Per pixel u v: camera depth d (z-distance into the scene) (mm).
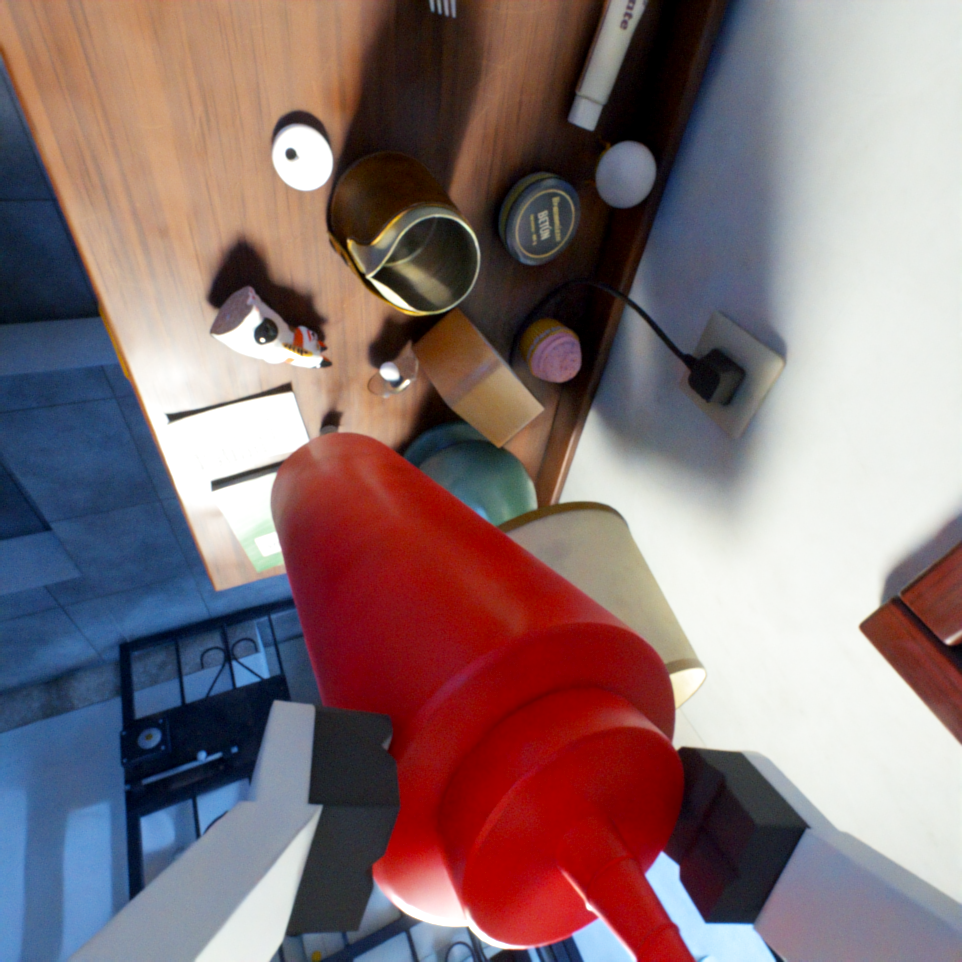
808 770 512
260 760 60
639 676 87
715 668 594
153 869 1311
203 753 1345
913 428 368
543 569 102
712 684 605
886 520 397
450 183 452
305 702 1806
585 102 431
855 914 70
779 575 492
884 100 341
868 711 444
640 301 570
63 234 1012
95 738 1487
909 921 67
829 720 479
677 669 420
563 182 470
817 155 383
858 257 375
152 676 1612
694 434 545
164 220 385
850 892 71
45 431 1068
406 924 1228
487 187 467
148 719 1428
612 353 630
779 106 399
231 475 565
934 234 334
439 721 73
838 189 376
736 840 75
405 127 409
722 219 462
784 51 388
